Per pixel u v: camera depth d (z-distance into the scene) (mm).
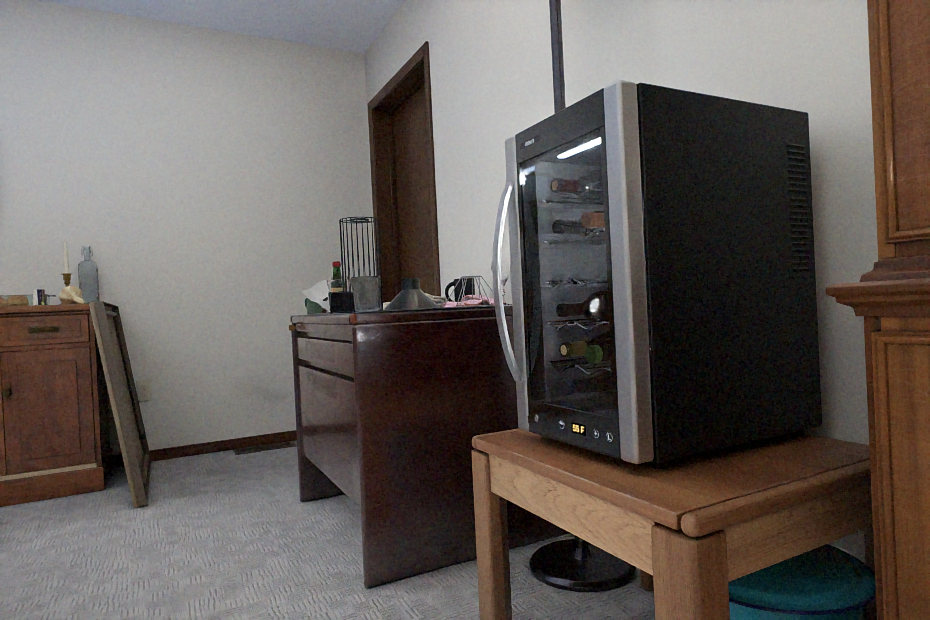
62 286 3017
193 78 3319
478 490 1282
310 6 3173
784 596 934
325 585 1633
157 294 3217
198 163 3324
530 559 1700
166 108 3253
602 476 967
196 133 3322
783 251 1123
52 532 2160
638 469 997
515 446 1199
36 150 2976
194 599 1589
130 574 1767
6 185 2917
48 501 2546
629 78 1699
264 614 1491
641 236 954
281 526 2107
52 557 1926
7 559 1928
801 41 1246
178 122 3280
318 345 2009
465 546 1734
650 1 1614
